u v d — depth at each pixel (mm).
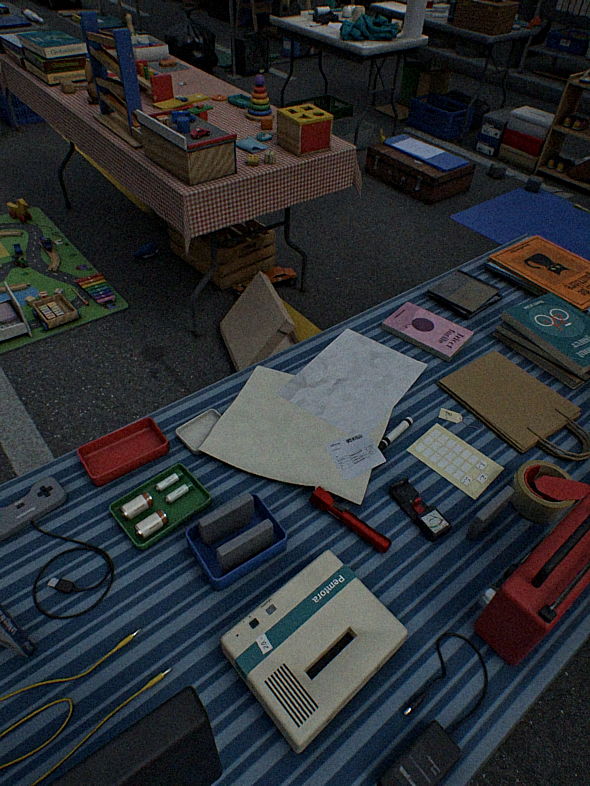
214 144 1711
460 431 1039
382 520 889
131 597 779
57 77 2370
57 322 2312
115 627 748
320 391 1098
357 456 974
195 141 1713
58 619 753
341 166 2070
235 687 702
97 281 2575
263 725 673
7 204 2965
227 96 2412
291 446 992
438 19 3918
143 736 421
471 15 3654
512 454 1005
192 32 4792
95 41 1912
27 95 2564
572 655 753
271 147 2017
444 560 843
